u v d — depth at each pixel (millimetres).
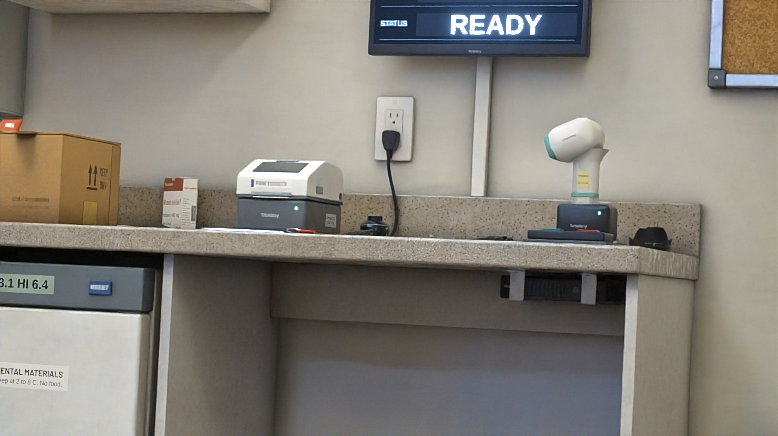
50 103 3728
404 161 3487
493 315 3366
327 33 3548
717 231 3296
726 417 3276
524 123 3417
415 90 3487
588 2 3317
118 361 3110
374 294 3440
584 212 3032
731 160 3295
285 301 3495
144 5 3564
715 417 3282
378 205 3478
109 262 3670
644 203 3320
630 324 2866
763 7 3276
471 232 3418
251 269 3415
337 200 3331
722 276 3290
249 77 3594
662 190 3331
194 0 3471
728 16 3294
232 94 3604
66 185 3234
